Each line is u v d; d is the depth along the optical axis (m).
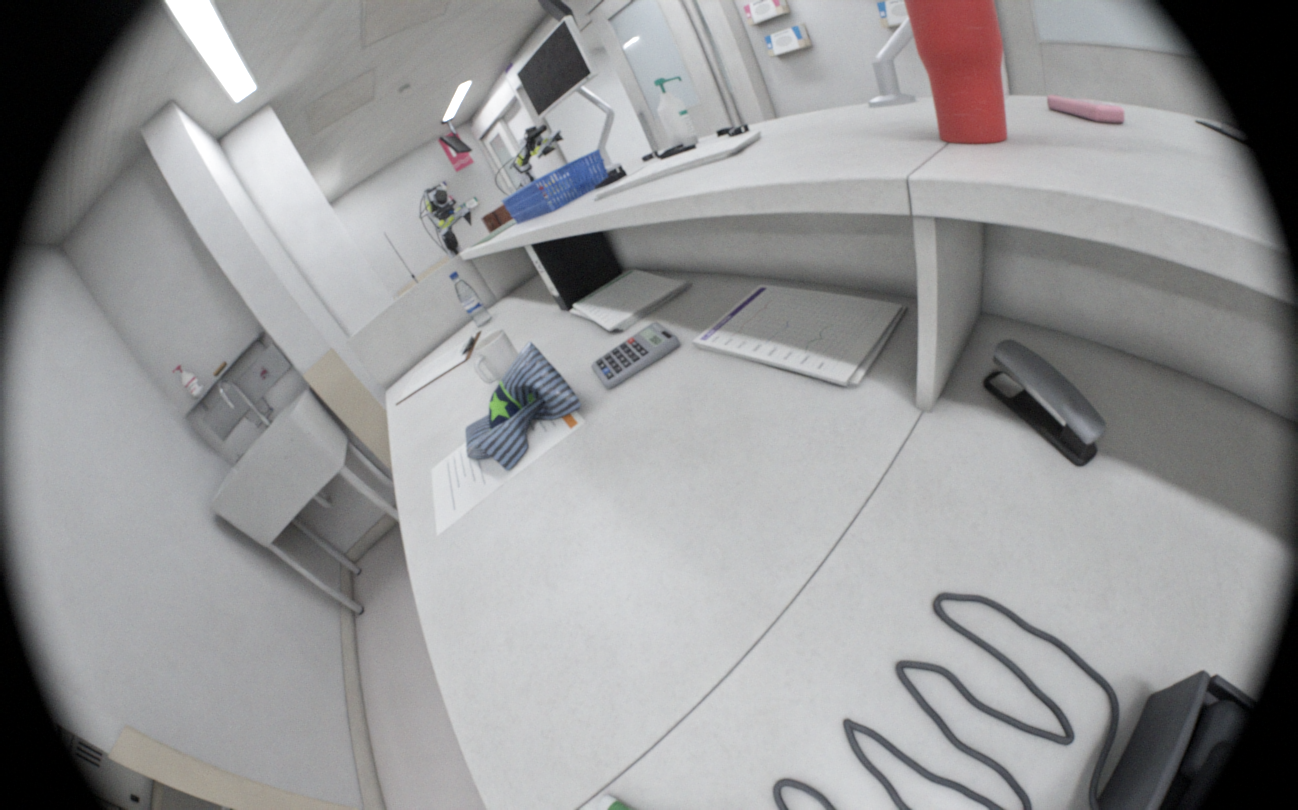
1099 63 0.543
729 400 0.512
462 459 0.692
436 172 4.695
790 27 1.462
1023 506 0.254
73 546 0.383
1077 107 0.217
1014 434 0.300
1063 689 0.152
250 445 1.524
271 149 1.367
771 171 0.337
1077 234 0.139
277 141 1.369
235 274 1.140
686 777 0.230
